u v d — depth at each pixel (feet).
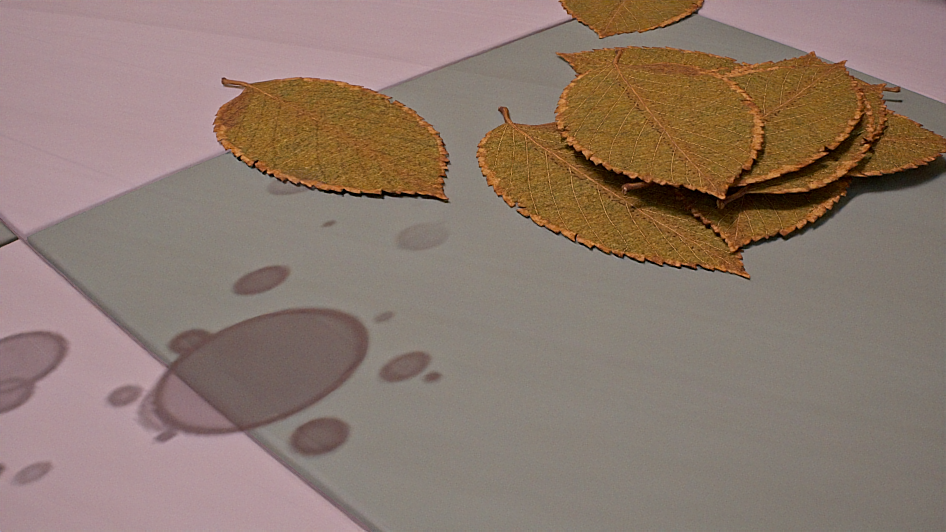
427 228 1.038
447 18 1.512
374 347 0.883
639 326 0.912
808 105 1.164
